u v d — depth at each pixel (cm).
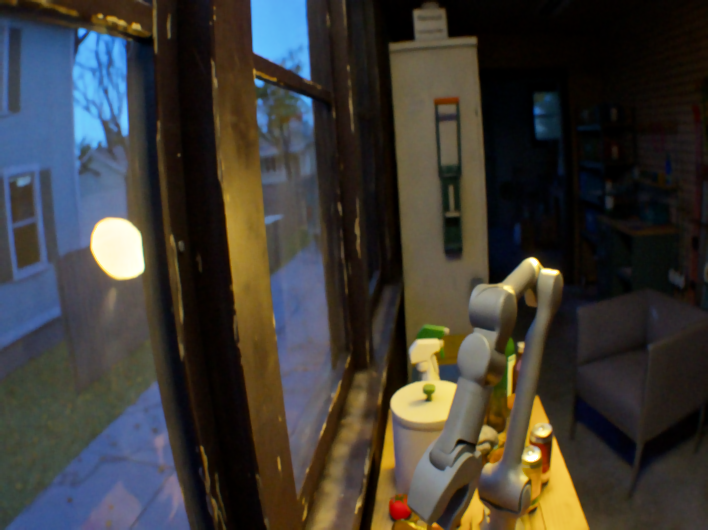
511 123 977.1
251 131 61.4
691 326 199.3
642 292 263.7
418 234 276.0
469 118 261.4
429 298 281.1
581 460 248.3
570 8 413.7
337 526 91.5
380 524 103.1
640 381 215.7
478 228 270.7
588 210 517.7
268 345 64.9
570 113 531.6
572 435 268.8
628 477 221.3
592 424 280.0
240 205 57.1
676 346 195.7
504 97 970.1
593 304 257.2
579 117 530.5
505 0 402.9
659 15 337.9
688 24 288.4
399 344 312.1
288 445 70.6
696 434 233.1
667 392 198.4
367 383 154.0
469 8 432.4
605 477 227.8
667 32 329.3
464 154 265.1
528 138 976.8
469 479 73.4
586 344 255.0
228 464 57.7
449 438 74.7
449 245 265.5
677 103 332.9
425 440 102.9
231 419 56.4
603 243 434.7
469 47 254.6
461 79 258.4
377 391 148.0
